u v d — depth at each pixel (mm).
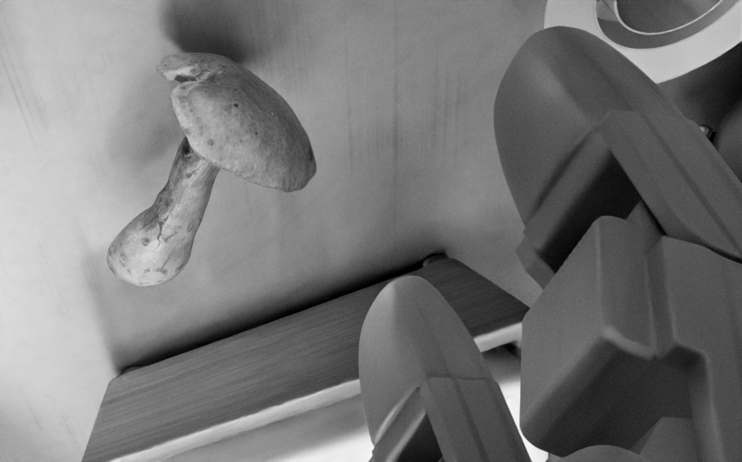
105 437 281
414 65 223
